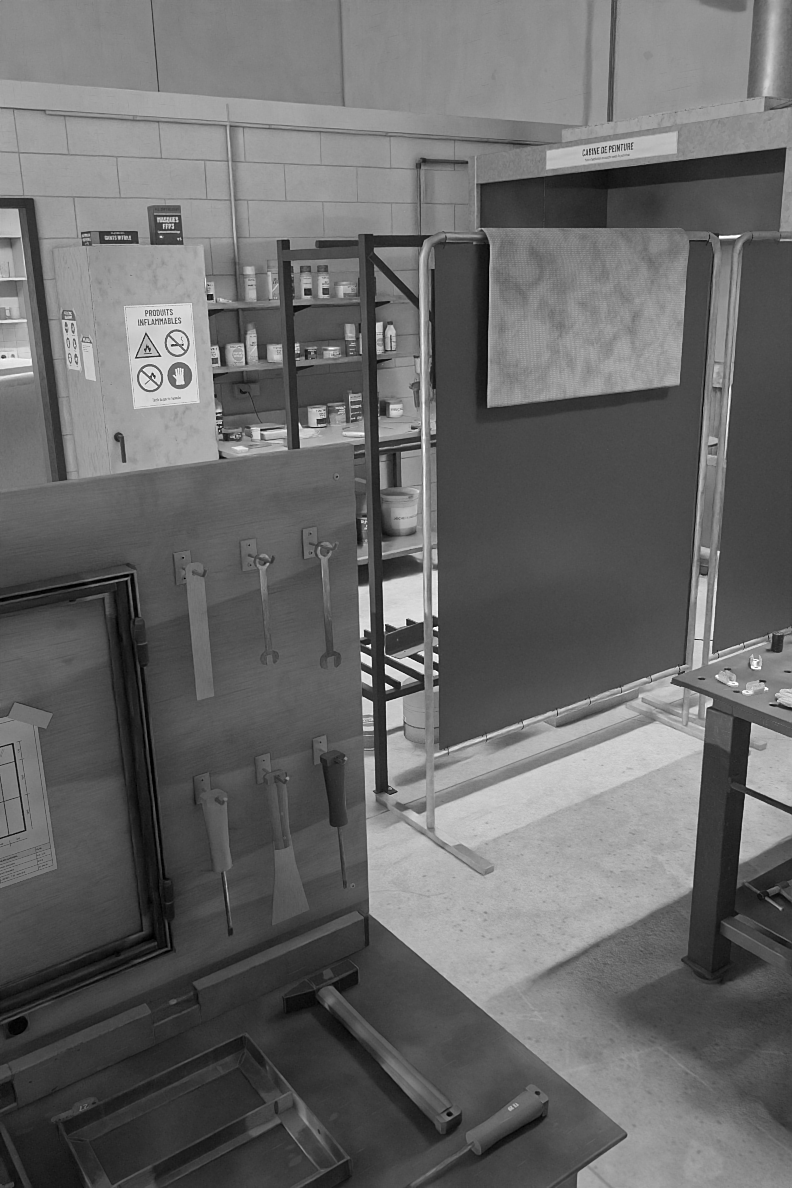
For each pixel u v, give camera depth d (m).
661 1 6.675
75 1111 1.204
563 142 5.579
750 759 3.901
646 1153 2.190
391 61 9.005
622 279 3.301
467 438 3.131
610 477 3.545
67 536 1.152
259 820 1.401
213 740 1.328
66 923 1.266
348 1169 1.107
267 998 1.386
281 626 1.348
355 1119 1.186
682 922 2.951
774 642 2.636
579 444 3.419
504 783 3.765
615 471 3.553
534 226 6.571
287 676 1.372
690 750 3.984
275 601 1.333
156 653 1.251
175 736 1.294
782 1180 2.118
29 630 1.152
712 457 6.623
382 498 6.410
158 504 1.207
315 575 1.360
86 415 5.291
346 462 1.347
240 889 1.410
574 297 3.199
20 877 1.214
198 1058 1.254
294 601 1.351
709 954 2.657
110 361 5.018
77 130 5.173
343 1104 1.208
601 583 3.647
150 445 5.239
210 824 1.303
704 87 6.541
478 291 3.024
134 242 5.008
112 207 5.362
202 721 1.312
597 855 3.294
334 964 1.451
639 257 3.320
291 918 1.476
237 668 1.324
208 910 1.387
